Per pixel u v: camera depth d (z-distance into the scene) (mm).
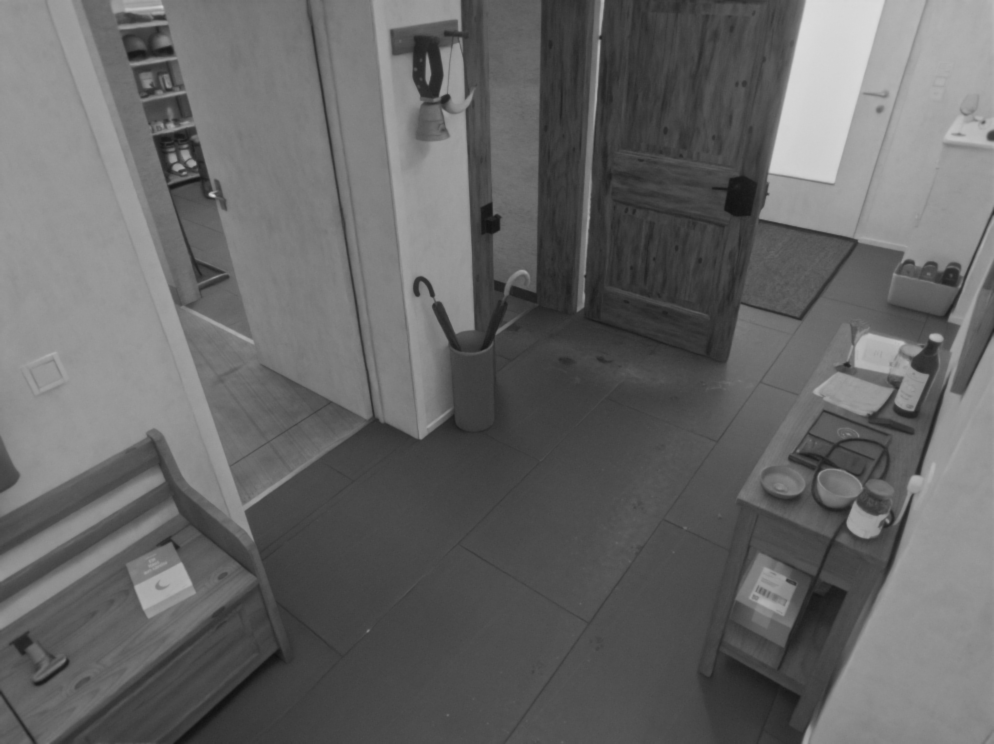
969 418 1197
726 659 2124
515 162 3798
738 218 3149
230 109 2718
